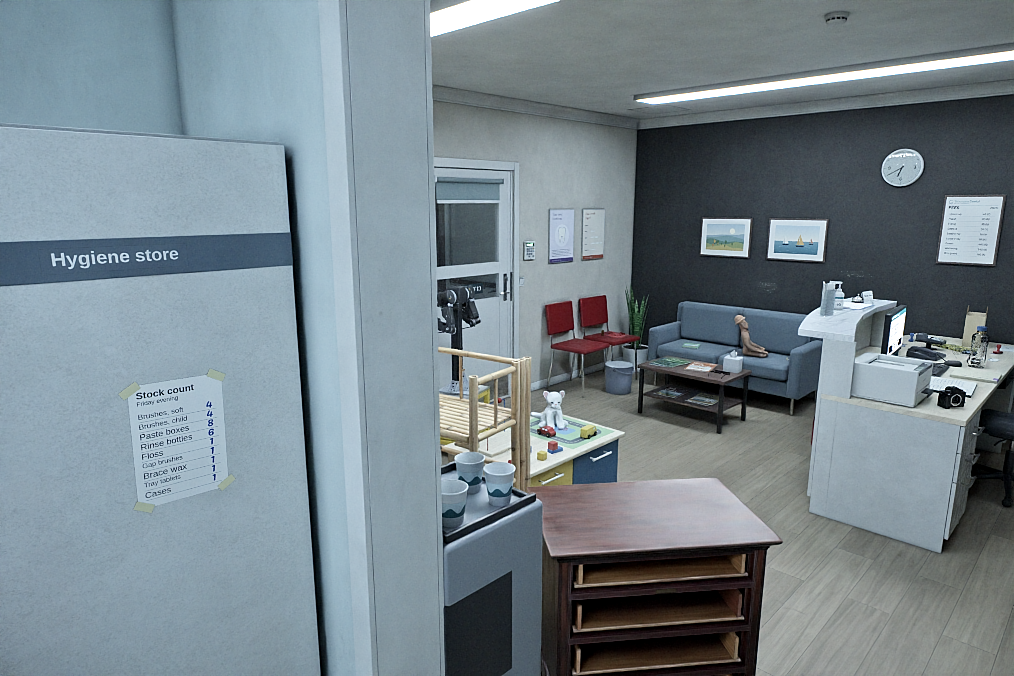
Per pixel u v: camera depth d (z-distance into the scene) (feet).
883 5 9.659
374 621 3.975
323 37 3.359
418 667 4.307
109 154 3.137
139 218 3.271
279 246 3.821
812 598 9.876
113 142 3.142
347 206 3.437
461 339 15.291
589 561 5.397
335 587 4.303
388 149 3.555
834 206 18.817
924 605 9.701
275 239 3.797
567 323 21.284
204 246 3.515
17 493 3.069
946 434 10.815
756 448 15.934
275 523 4.070
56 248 3.036
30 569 3.152
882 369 11.500
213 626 3.873
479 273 18.497
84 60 4.450
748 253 20.757
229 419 3.759
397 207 3.653
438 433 4.130
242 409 3.807
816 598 9.876
